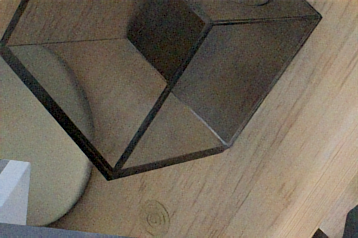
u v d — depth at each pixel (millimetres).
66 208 476
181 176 445
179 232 450
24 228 91
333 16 391
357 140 416
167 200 451
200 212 442
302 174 409
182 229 449
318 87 399
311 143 405
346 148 413
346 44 389
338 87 394
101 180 472
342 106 394
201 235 443
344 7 387
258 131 418
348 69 391
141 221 461
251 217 427
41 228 92
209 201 438
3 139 466
